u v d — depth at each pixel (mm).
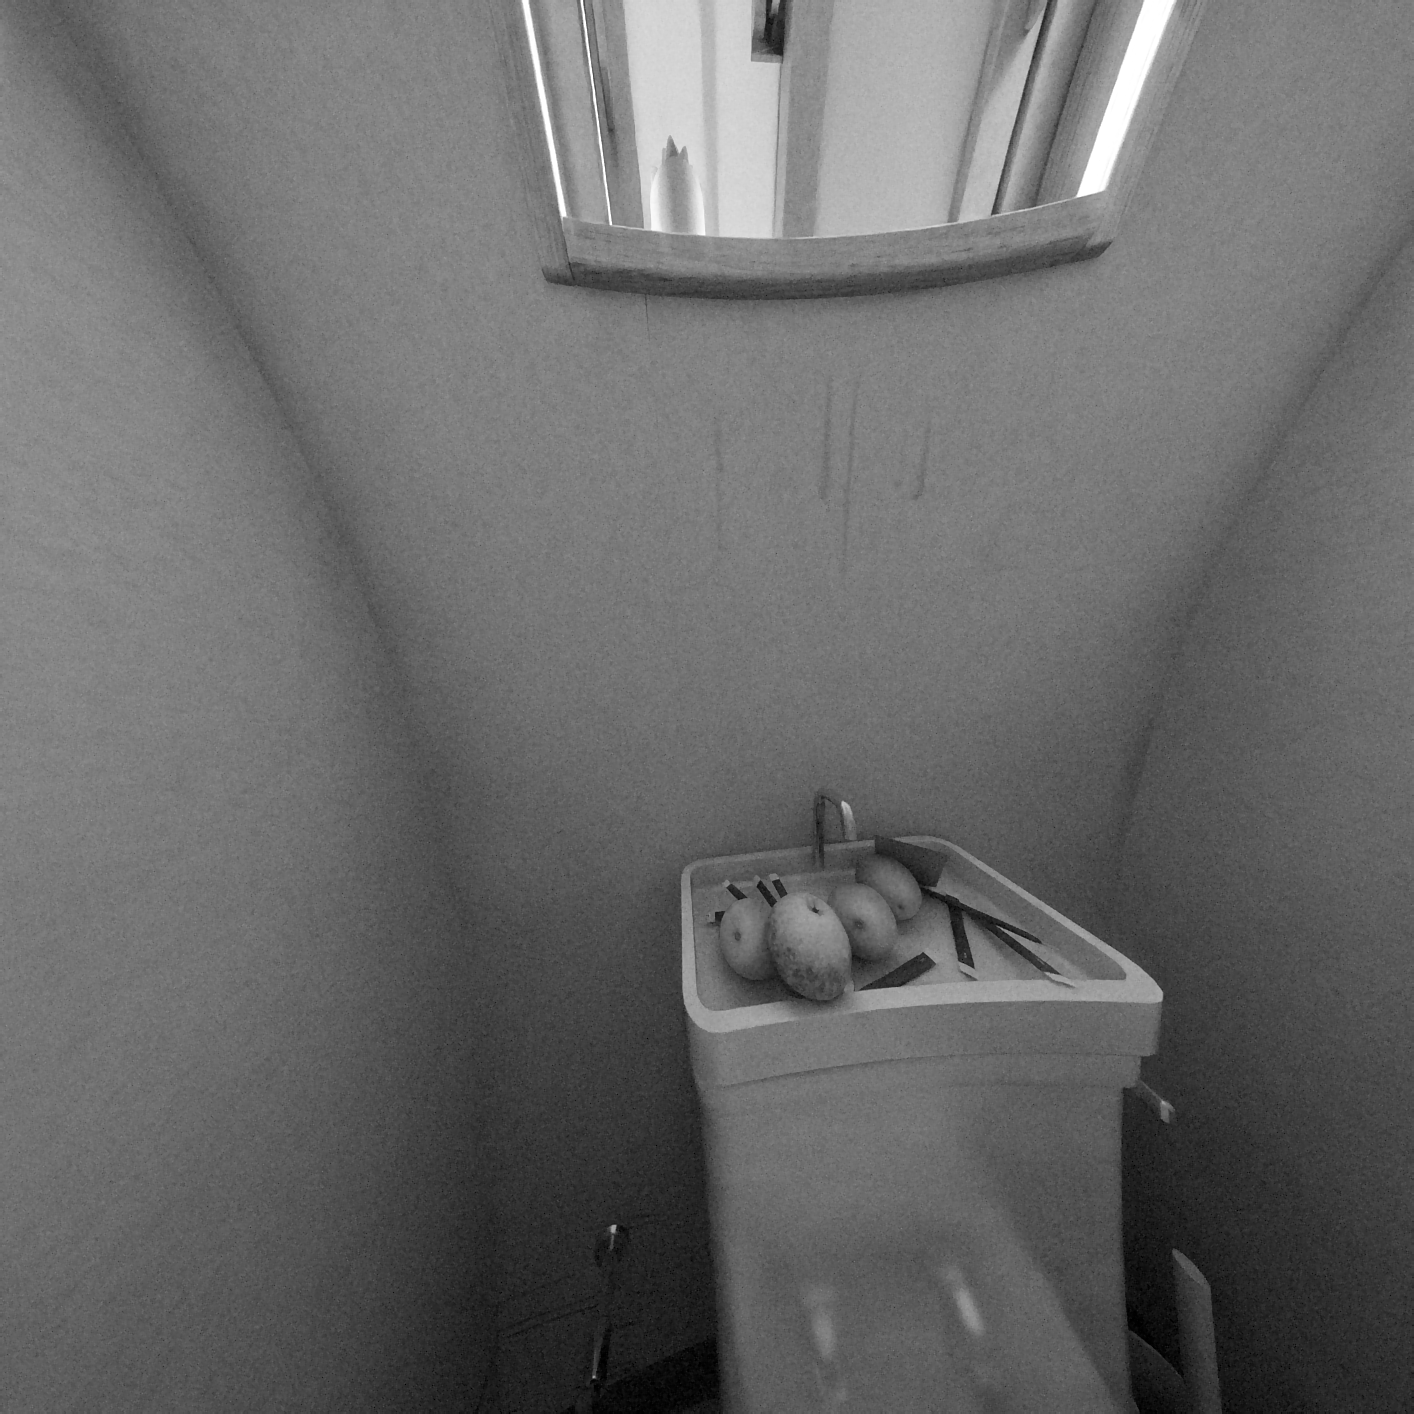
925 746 419
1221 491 386
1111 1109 291
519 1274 513
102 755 197
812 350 314
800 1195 282
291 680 260
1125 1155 567
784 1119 266
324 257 276
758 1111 256
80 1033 197
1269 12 316
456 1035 401
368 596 317
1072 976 306
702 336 302
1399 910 358
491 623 331
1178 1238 543
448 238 278
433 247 278
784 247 288
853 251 294
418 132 270
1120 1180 308
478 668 339
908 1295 311
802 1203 283
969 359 331
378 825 310
